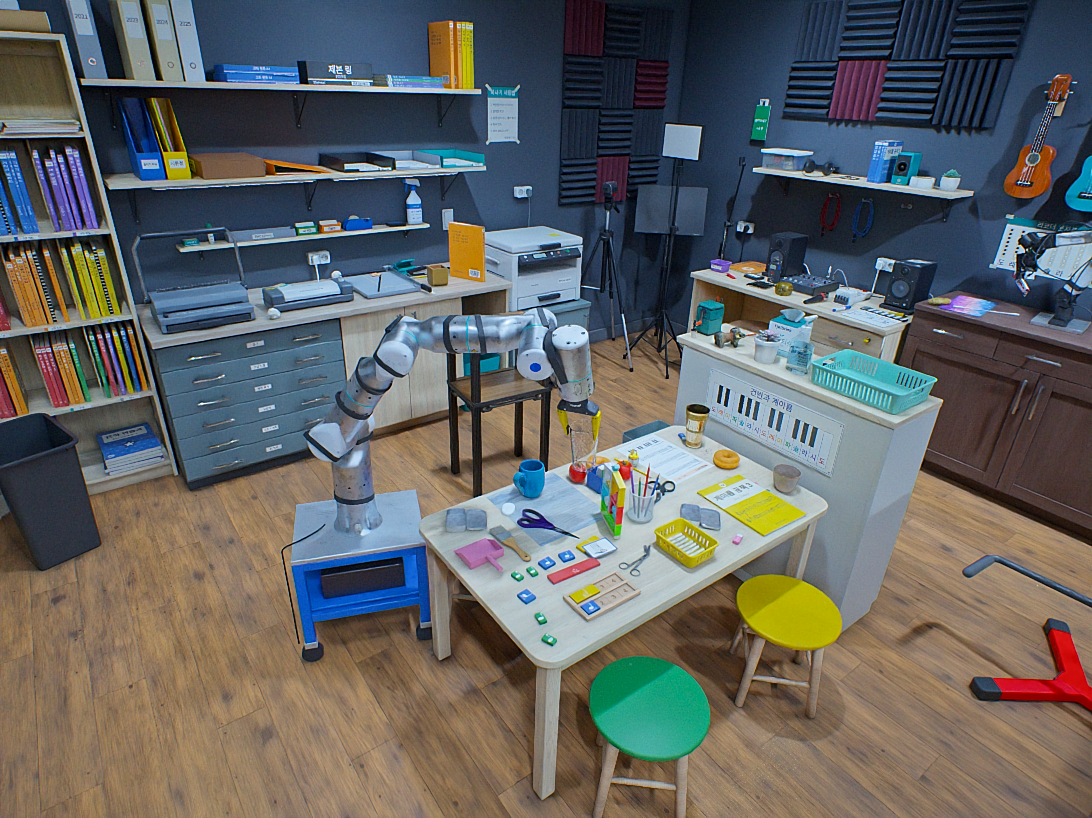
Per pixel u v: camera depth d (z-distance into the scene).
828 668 2.255
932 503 3.193
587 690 2.143
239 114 3.099
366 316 3.266
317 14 3.137
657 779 1.874
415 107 3.581
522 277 3.823
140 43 2.569
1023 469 3.060
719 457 2.347
